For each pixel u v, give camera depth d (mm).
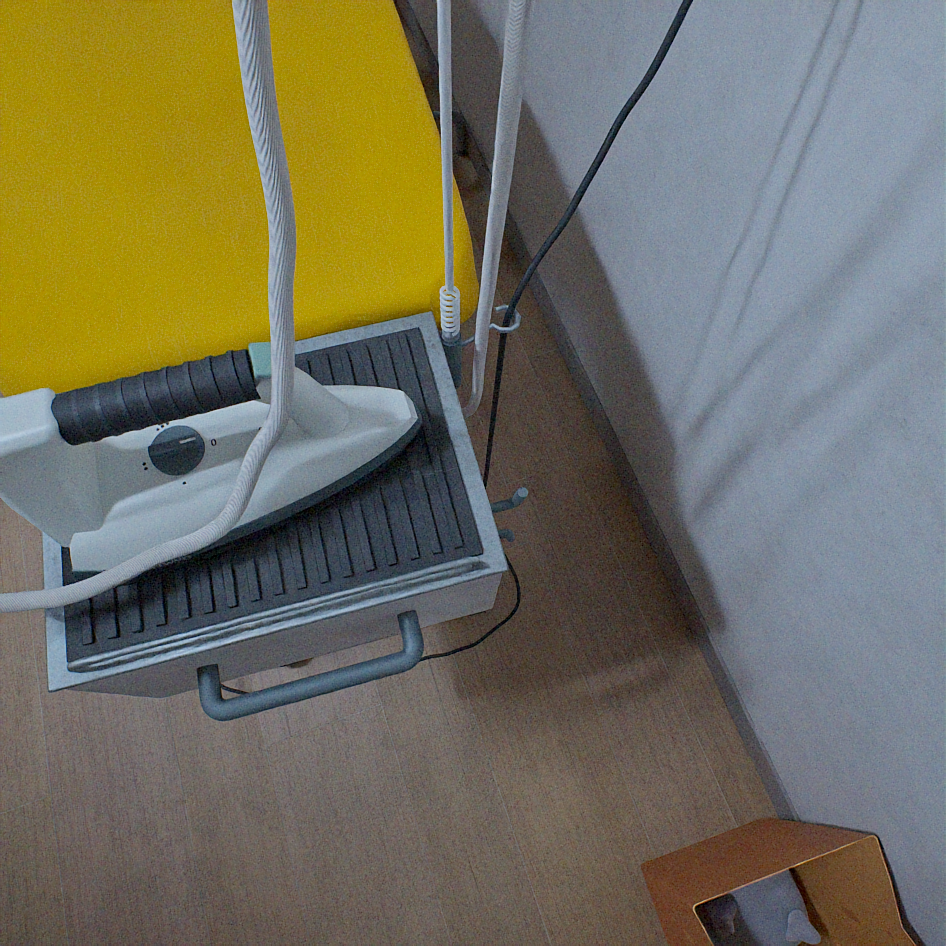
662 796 1220
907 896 908
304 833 1192
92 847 1180
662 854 1186
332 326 549
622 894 1163
